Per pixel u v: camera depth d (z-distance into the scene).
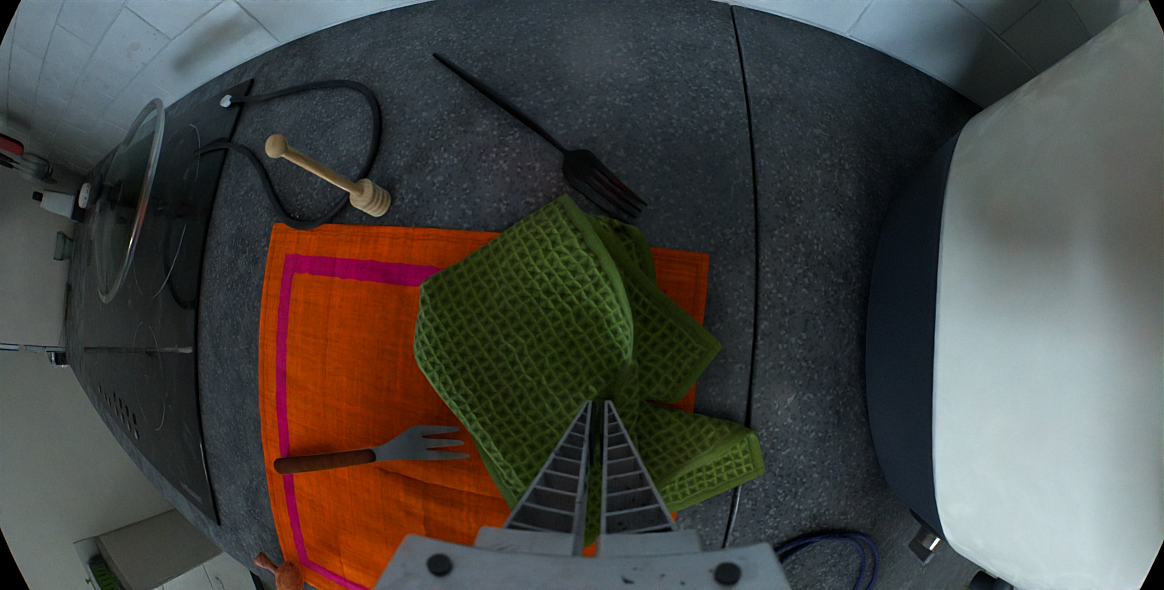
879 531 0.192
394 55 0.245
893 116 0.225
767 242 0.219
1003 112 0.088
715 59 0.234
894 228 0.182
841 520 0.196
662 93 0.232
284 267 0.229
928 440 0.123
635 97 0.232
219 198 0.243
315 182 0.237
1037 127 0.060
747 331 0.214
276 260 0.230
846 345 0.210
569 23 0.241
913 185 0.175
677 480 0.203
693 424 0.196
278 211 0.229
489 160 0.231
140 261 0.241
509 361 0.196
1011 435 0.067
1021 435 0.061
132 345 0.231
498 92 0.236
